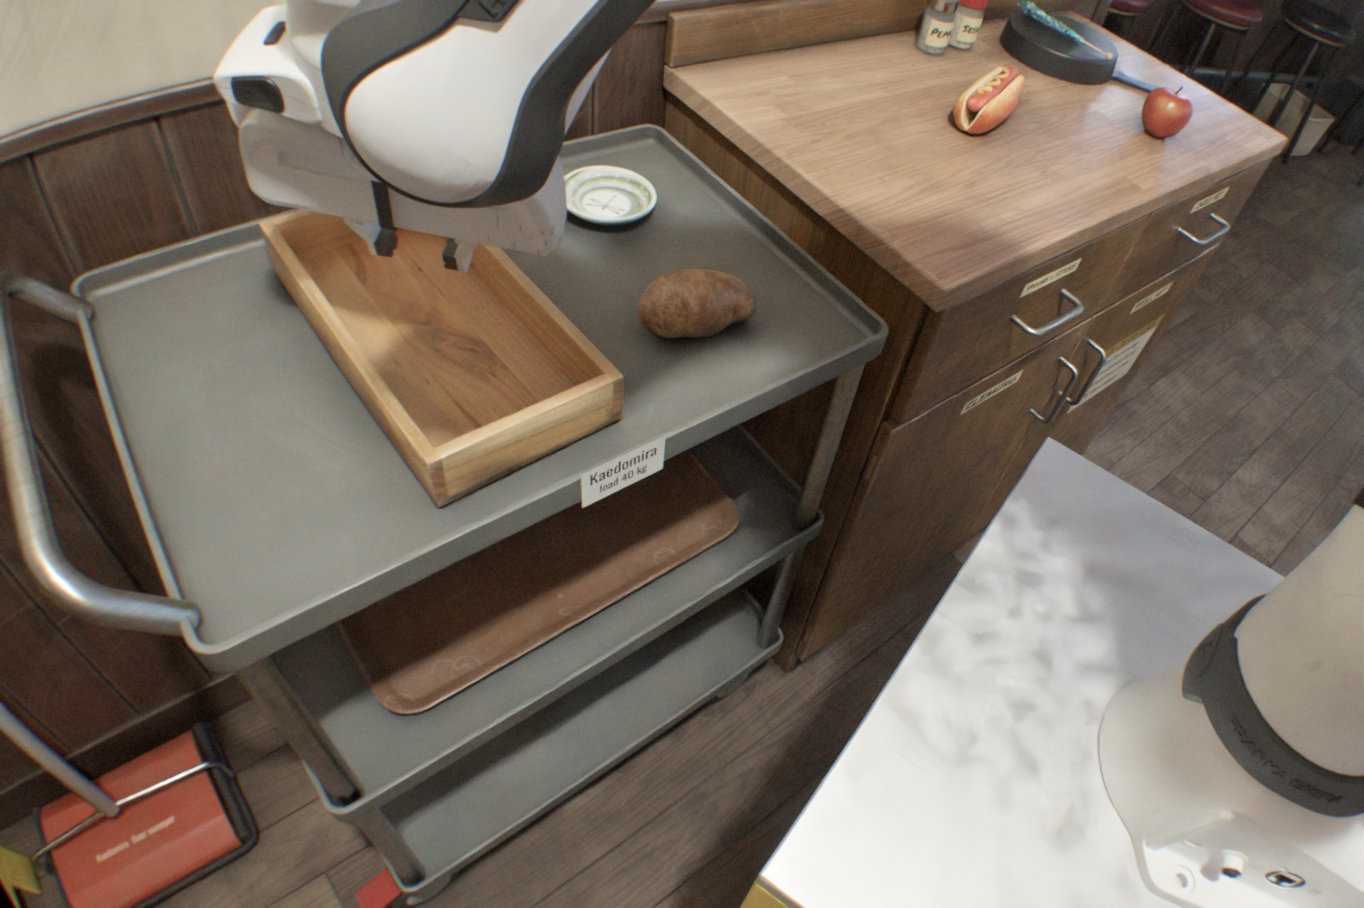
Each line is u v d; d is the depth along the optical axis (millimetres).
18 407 432
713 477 1005
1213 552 677
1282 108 3080
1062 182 934
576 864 1103
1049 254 857
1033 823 492
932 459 1064
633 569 892
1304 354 2392
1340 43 2890
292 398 584
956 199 855
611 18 272
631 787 1192
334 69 291
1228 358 2283
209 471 528
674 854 1142
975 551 624
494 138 306
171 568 465
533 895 1063
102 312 594
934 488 1161
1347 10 3598
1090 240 915
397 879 874
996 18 1265
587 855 1115
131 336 586
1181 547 673
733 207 859
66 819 896
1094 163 987
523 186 336
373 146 306
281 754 1100
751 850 1169
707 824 1180
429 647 783
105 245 634
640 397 660
